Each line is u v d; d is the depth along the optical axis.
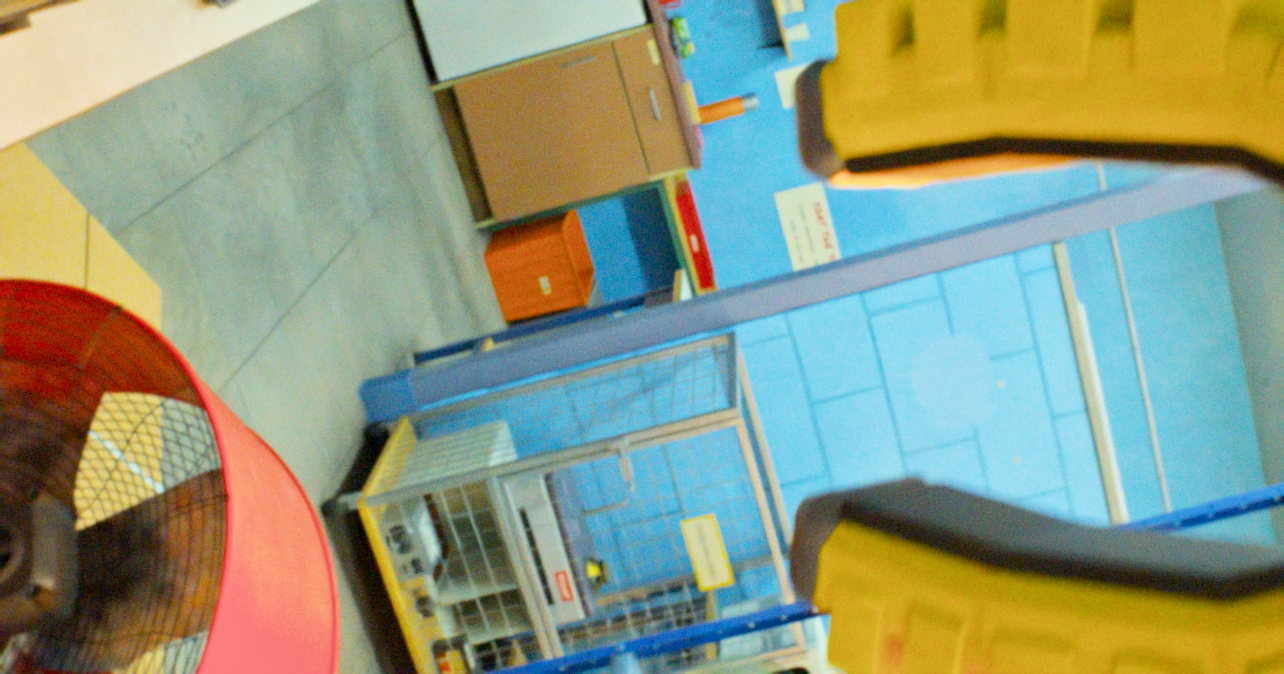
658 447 4.309
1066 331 4.159
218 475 1.365
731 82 6.615
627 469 3.680
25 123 1.002
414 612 3.911
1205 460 6.982
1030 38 0.158
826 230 6.768
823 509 0.183
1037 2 0.157
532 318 6.529
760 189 6.737
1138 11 0.149
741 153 6.698
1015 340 4.174
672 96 6.104
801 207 6.746
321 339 4.124
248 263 3.739
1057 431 4.239
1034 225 4.092
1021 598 0.164
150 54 1.236
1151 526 2.371
